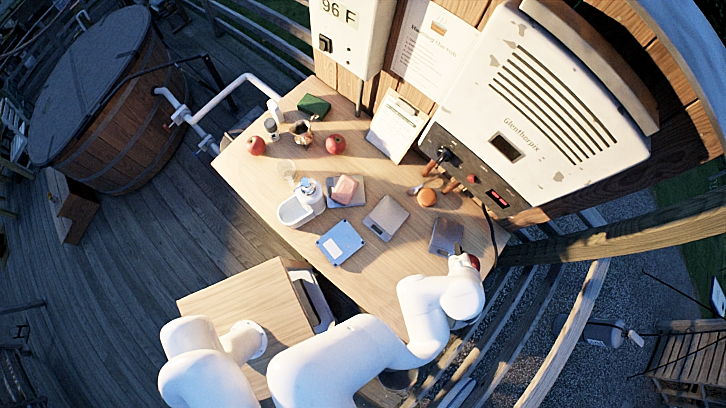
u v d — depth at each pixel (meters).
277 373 0.219
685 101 0.192
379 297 0.790
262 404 1.329
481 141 0.487
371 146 0.916
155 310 1.375
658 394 1.551
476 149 0.516
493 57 0.327
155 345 1.306
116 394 1.089
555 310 1.717
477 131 0.474
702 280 2.160
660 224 0.478
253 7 1.301
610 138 0.273
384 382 1.325
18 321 0.849
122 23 0.972
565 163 0.371
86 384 1.011
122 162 1.236
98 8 1.818
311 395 0.209
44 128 0.725
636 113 0.228
